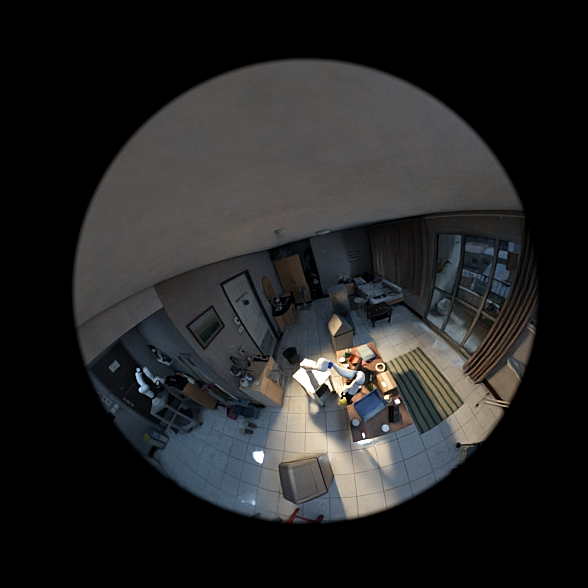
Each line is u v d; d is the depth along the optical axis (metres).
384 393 0.778
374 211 0.970
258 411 1.326
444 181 0.186
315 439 0.866
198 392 1.186
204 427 0.907
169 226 0.181
